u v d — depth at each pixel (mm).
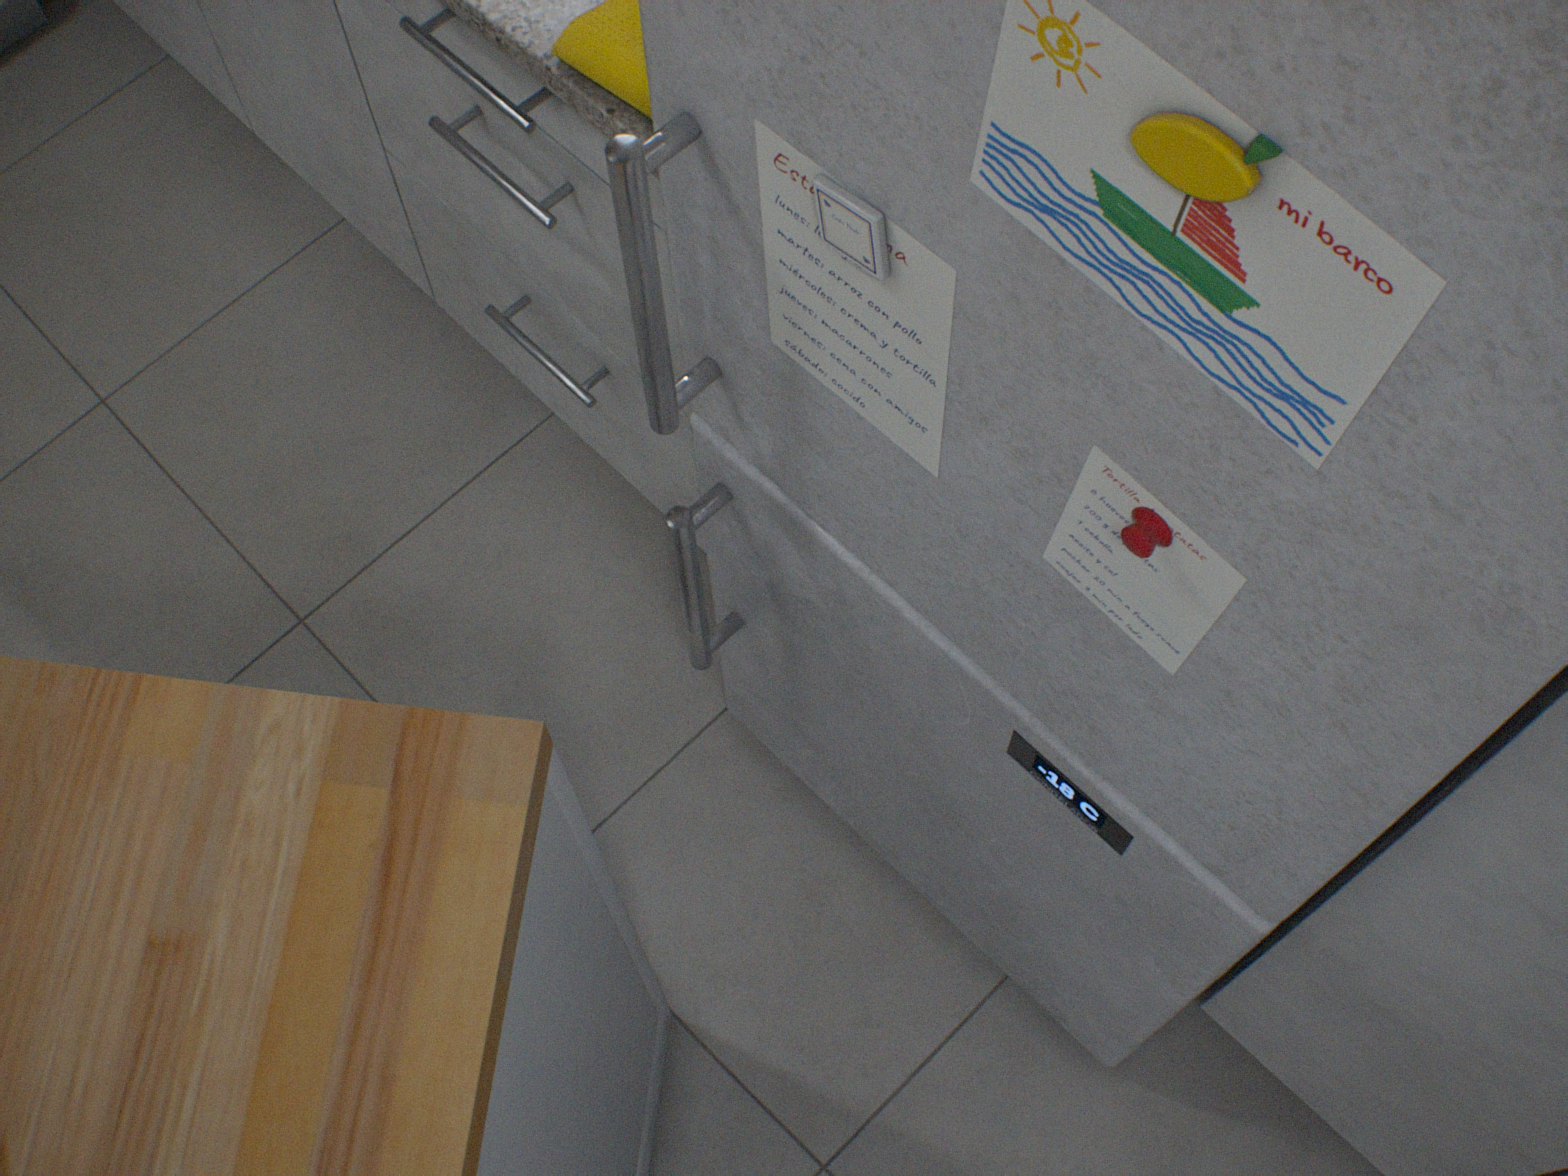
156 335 2134
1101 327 762
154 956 867
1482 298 563
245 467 2050
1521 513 625
